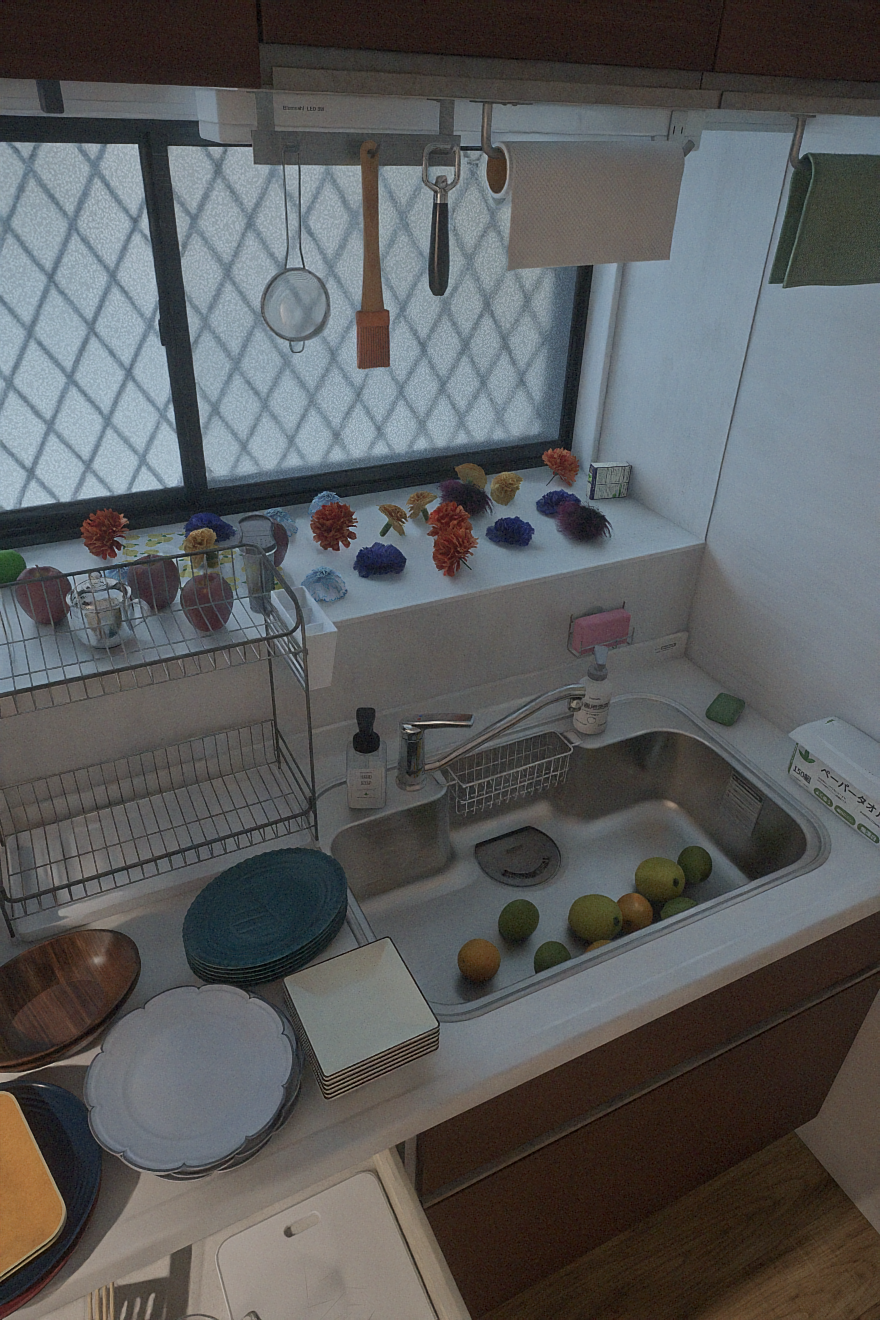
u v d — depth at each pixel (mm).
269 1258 1018
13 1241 830
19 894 1218
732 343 1518
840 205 1043
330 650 1182
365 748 1352
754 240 1427
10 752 1242
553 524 1729
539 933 1439
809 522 1457
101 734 1295
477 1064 1037
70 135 1323
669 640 1778
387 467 1826
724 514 1630
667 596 1720
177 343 1514
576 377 1919
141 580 1335
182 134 1362
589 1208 1427
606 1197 1438
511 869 1561
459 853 1576
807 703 1548
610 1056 1167
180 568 1511
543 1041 1066
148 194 1408
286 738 1453
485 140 866
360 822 1386
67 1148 916
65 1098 953
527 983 1145
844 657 1453
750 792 1510
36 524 1589
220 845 1314
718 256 1503
